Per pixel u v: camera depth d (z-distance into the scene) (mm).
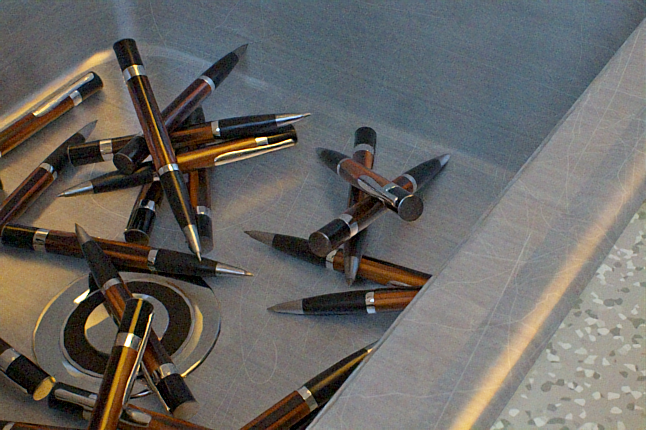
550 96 560
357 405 272
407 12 580
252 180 604
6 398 493
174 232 573
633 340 289
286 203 589
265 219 580
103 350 509
